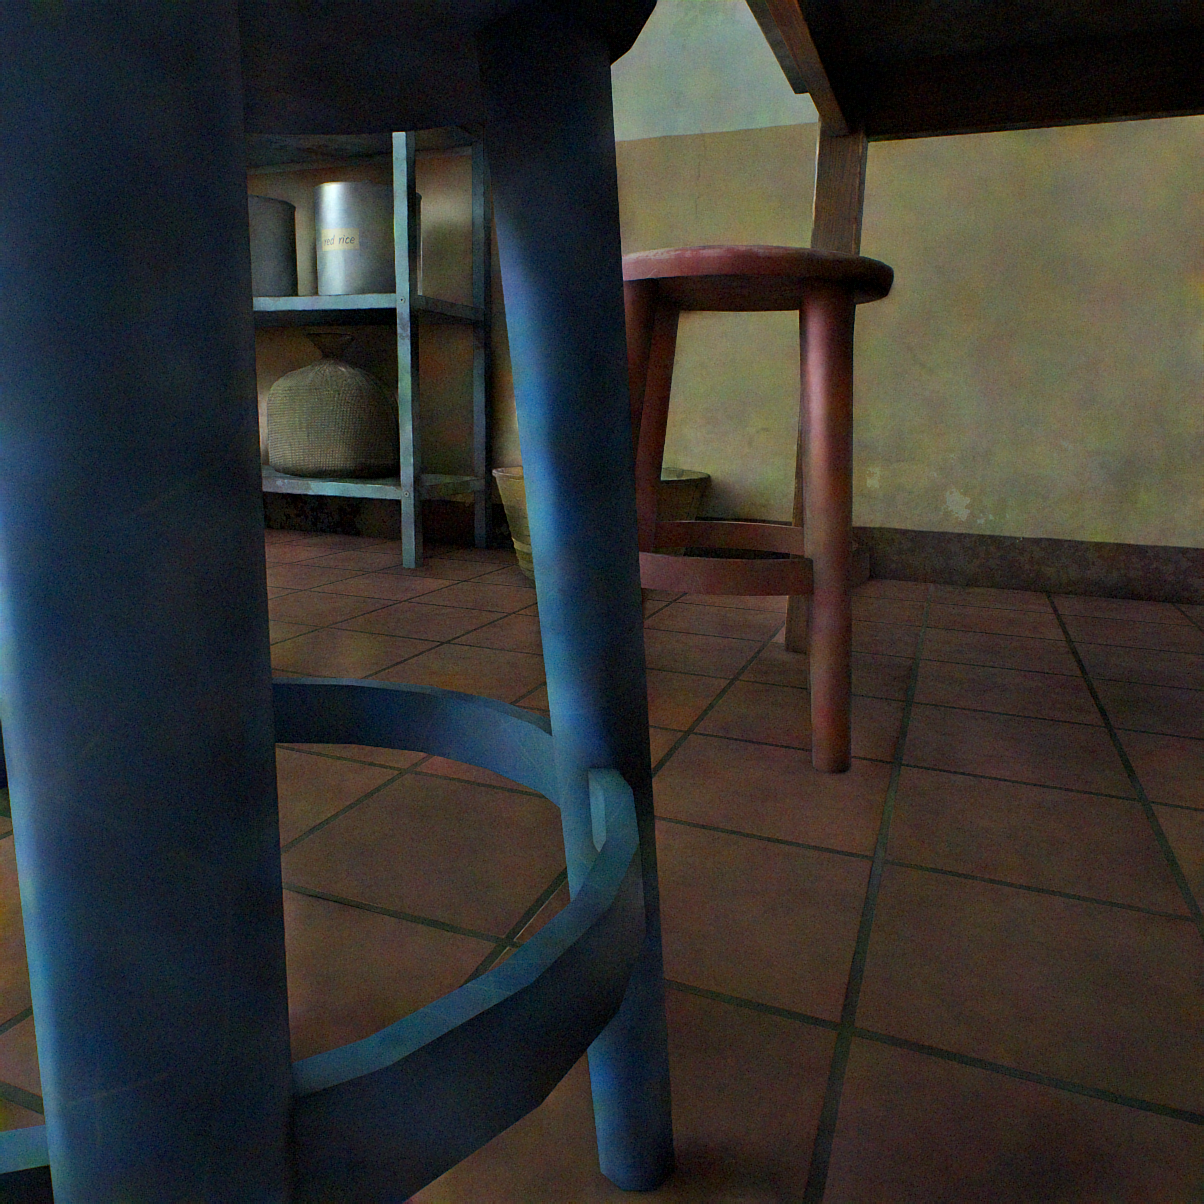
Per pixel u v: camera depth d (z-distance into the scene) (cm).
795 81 113.9
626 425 30.5
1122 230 153.5
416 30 28.2
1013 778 81.4
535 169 27.5
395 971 51.9
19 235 12.3
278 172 211.8
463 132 182.3
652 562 80.9
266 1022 15.3
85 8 12.1
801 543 101.6
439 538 214.2
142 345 12.9
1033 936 56.7
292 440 189.4
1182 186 149.4
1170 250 151.6
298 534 222.0
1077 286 157.4
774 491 183.2
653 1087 36.6
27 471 12.7
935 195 162.8
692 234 179.8
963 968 53.3
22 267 12.4
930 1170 39.0
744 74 170.8
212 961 14.2
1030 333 161.4
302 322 204.9
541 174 27.6
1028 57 101.2
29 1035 46.1
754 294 90.1
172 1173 14.0
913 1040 47.0
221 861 14.2
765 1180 38.3
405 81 32.6
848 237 110.1
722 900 60.1
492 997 19.9
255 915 14.8
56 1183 14.9
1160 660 122.4
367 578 168.1
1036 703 102.9
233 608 14.1
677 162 178.3
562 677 32.2
